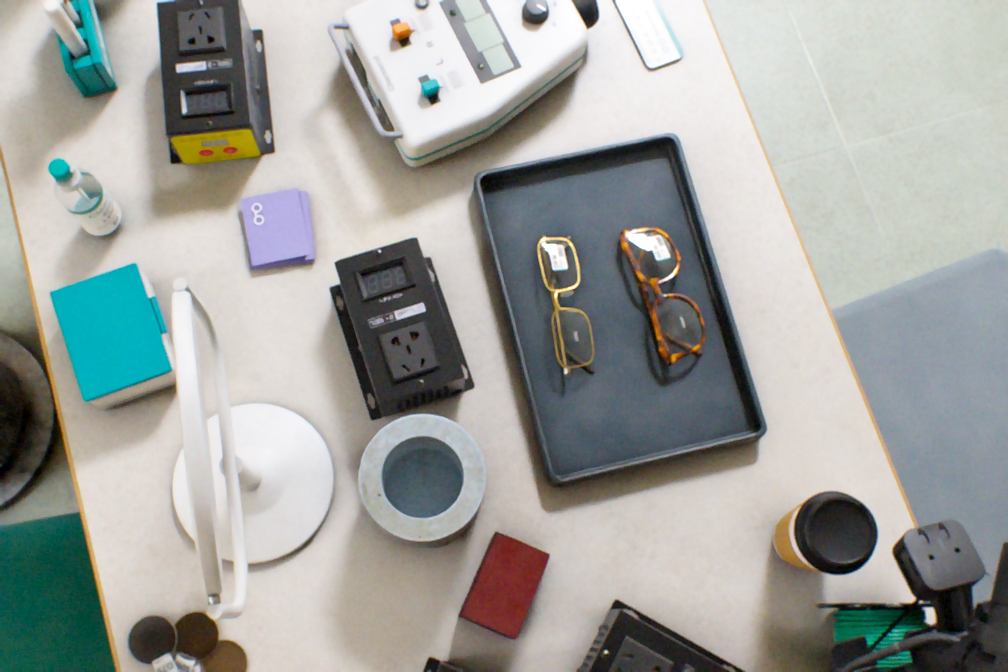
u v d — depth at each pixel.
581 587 0.916
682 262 0.983
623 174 1.002
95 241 0.973
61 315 0.907
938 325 1.271
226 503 0.902
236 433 0.922
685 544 0.928
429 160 0.987
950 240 1.805
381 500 0.838
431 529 0.834
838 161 1.831
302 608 0.903
